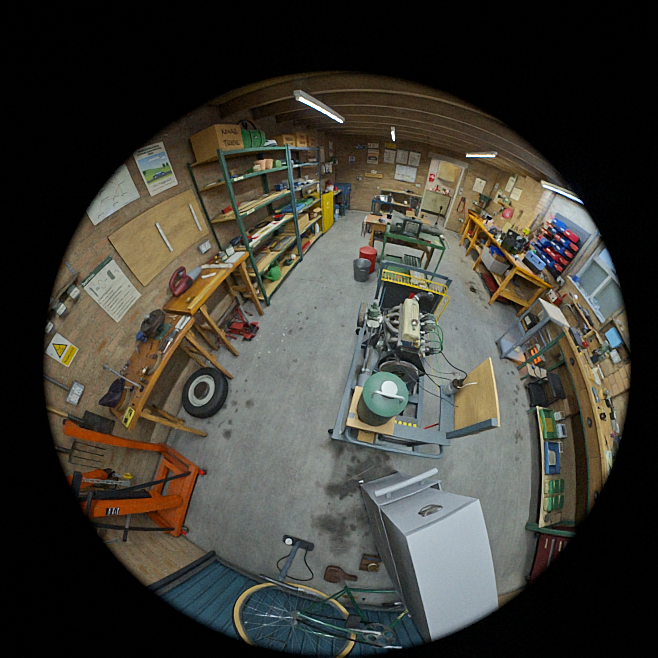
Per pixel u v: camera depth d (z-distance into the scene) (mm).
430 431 777
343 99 715
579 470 770
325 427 1536
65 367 411
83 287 448
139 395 764
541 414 1278
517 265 1650
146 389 788
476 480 1229
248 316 2208
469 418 658
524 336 1471
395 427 793
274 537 1048
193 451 1360
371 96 646
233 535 1017
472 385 698
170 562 554
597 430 544
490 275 2984
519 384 1701
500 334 2109
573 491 732
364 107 942
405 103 643
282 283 2545
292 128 1494
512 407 1560
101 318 641
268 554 963
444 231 4132
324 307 2262
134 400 745
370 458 1401
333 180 3810
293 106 802
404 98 595
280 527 1097
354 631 329
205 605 363
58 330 337
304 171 2418
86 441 539
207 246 1383
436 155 2556
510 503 1049
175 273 1087
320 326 2101
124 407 710
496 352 1944
